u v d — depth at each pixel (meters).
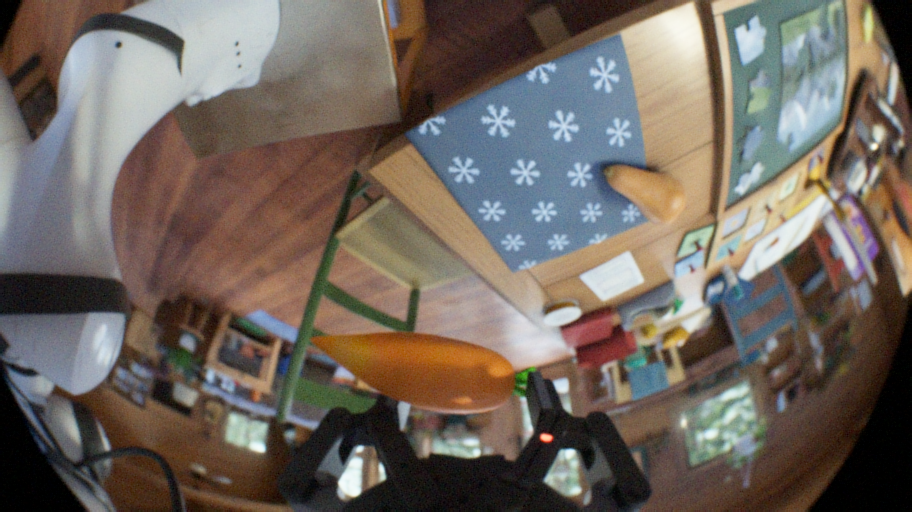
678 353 2.127
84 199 0.067
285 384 0.566
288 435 4.467
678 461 1.635
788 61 0.163
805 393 0.877
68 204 0.054
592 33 0.236
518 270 0.473
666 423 2.068
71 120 0.053
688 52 0.213
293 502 0.058
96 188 0.079
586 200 0.363
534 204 0.368
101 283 0.068
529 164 0.324
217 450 3.330
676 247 0.448
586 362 0.691
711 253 0.452
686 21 0.190
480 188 0.350
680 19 0.190
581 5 0.771
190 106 0.314
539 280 0.498
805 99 0.188
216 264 1.870
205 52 0.171
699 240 0.424
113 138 0.094
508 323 2.401
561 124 0.288
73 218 0.057
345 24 0.269
